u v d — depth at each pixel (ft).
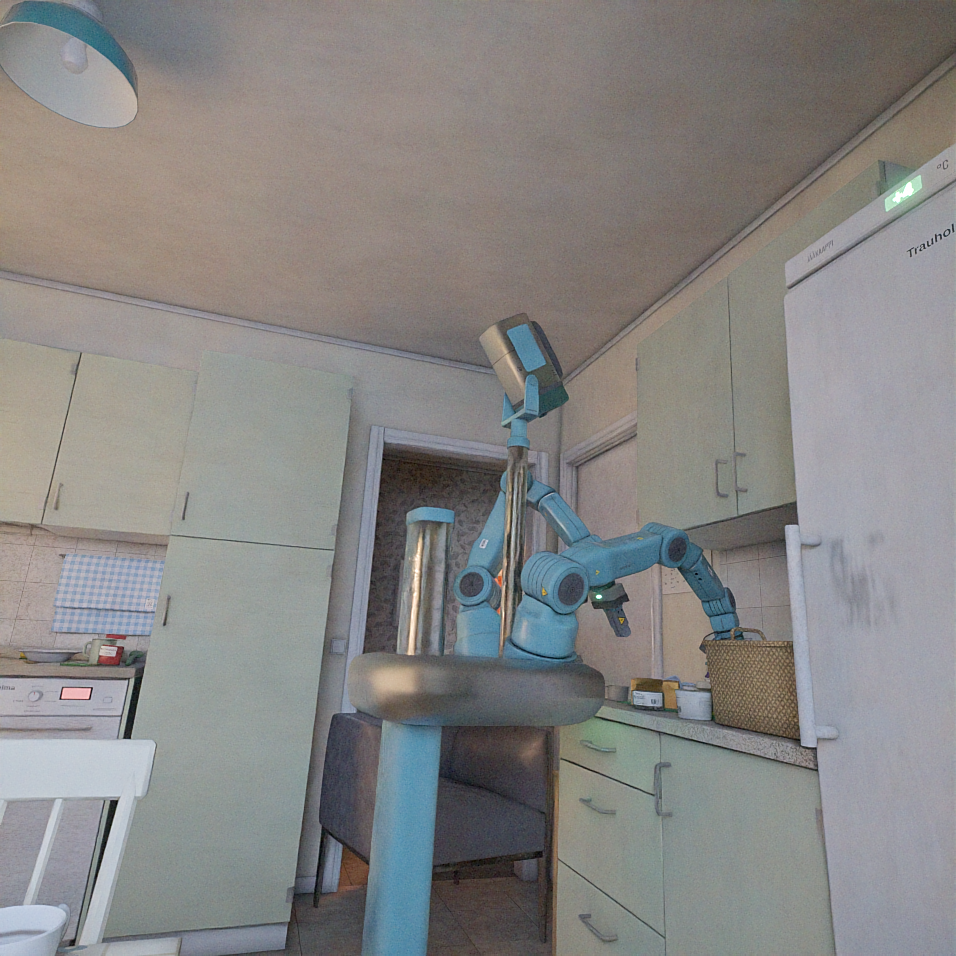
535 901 9.325
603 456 10.849
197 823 7.348
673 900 4.484
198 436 8.269
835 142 6.501
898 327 3.329
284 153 7.024
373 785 7.773
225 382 8.529
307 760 7.836
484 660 4.098
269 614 8.062
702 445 6.263
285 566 8.248
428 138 6.694
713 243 8.101
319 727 9.710
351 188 7.485
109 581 9.009
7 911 1.776
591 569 4.462
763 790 3.848
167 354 10.223
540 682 4.078
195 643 7.734
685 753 4.546
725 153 6.689
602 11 5.319
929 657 2.958
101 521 8.473
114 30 5.771
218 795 7.469
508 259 8.642
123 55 5.393
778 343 5.479
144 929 7.000
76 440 8.595
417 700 3.859
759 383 5.629
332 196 7.638
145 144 7.042
